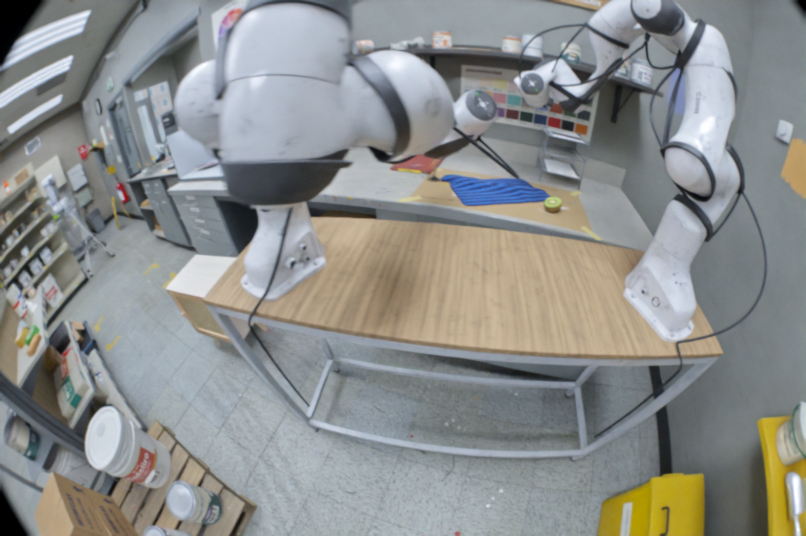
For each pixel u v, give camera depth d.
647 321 0.464
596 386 1.265
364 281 0.572
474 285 0.560
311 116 0.173
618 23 0.328
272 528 0.754
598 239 0.720
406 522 0.841
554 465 0.984
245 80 0.138
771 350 0.410
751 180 0.557
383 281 0.571
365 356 1.476
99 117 1.852
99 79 1.357
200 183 1.241
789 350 0.319
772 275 0.456
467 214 0.829
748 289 0.594
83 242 1.895
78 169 2.299
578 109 0.613
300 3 0.122
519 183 0.995
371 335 0.476
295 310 0.511
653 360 0.416
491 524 0.817
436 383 1.354
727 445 0.480
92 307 1.629
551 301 0.522
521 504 0.869
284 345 1.513
